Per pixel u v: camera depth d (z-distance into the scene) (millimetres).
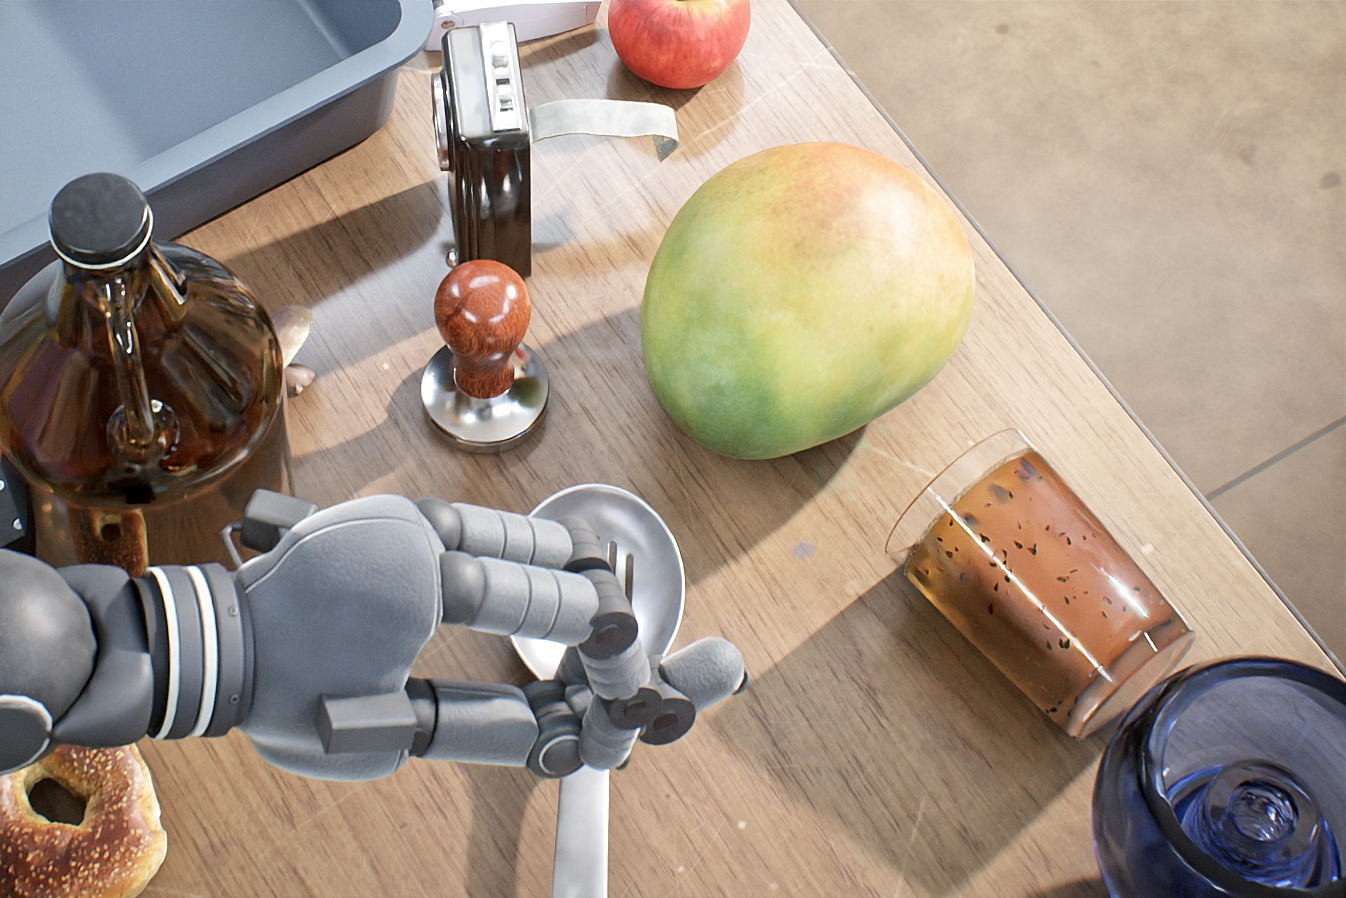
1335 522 2183
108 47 1499
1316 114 2396
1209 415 2236
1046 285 2303
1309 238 2327
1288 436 2225
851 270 1293
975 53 2432
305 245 1434
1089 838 1260
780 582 1330
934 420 1378
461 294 1307
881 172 1324
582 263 1428
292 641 1048
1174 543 1341
